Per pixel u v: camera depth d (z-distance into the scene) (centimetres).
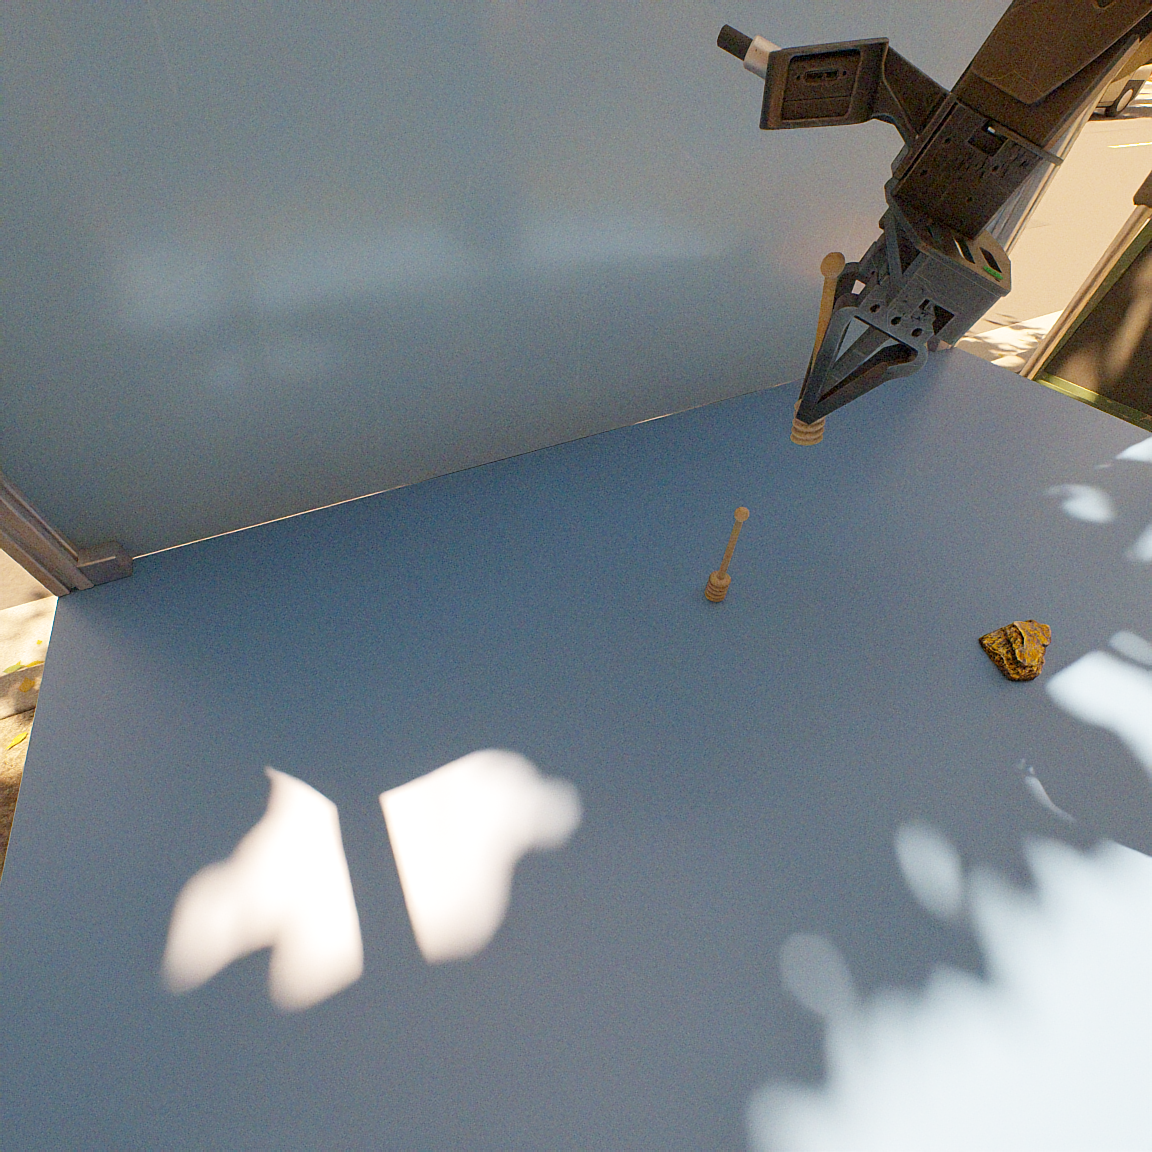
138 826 34.7
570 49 40.9
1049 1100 27.1
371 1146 25.2
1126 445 71.3
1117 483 65.1
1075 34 18.4
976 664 45.7
